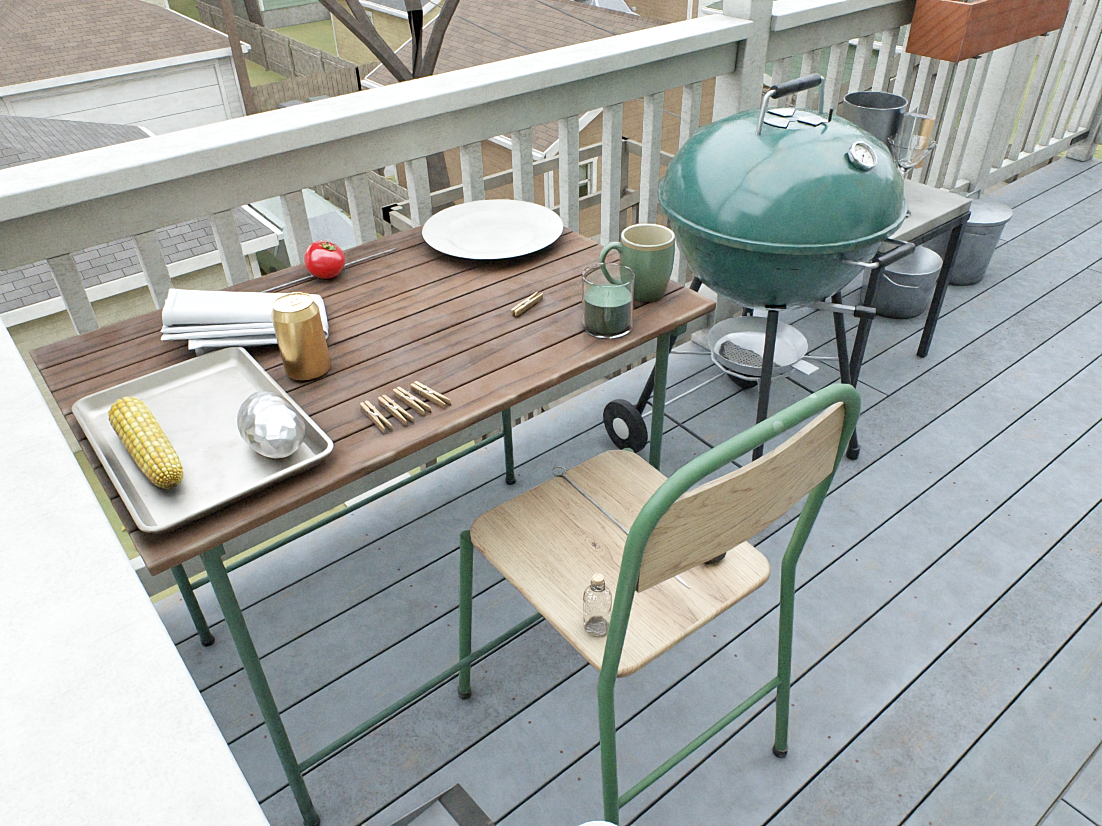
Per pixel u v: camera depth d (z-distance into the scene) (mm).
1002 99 3011
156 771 476
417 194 1673
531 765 1487
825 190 1544
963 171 3219
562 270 1467
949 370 2465
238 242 1484
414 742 1528
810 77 1638
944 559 1864
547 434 2255
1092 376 2427
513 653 1682
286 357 1176
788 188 1546
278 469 1042
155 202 1362
